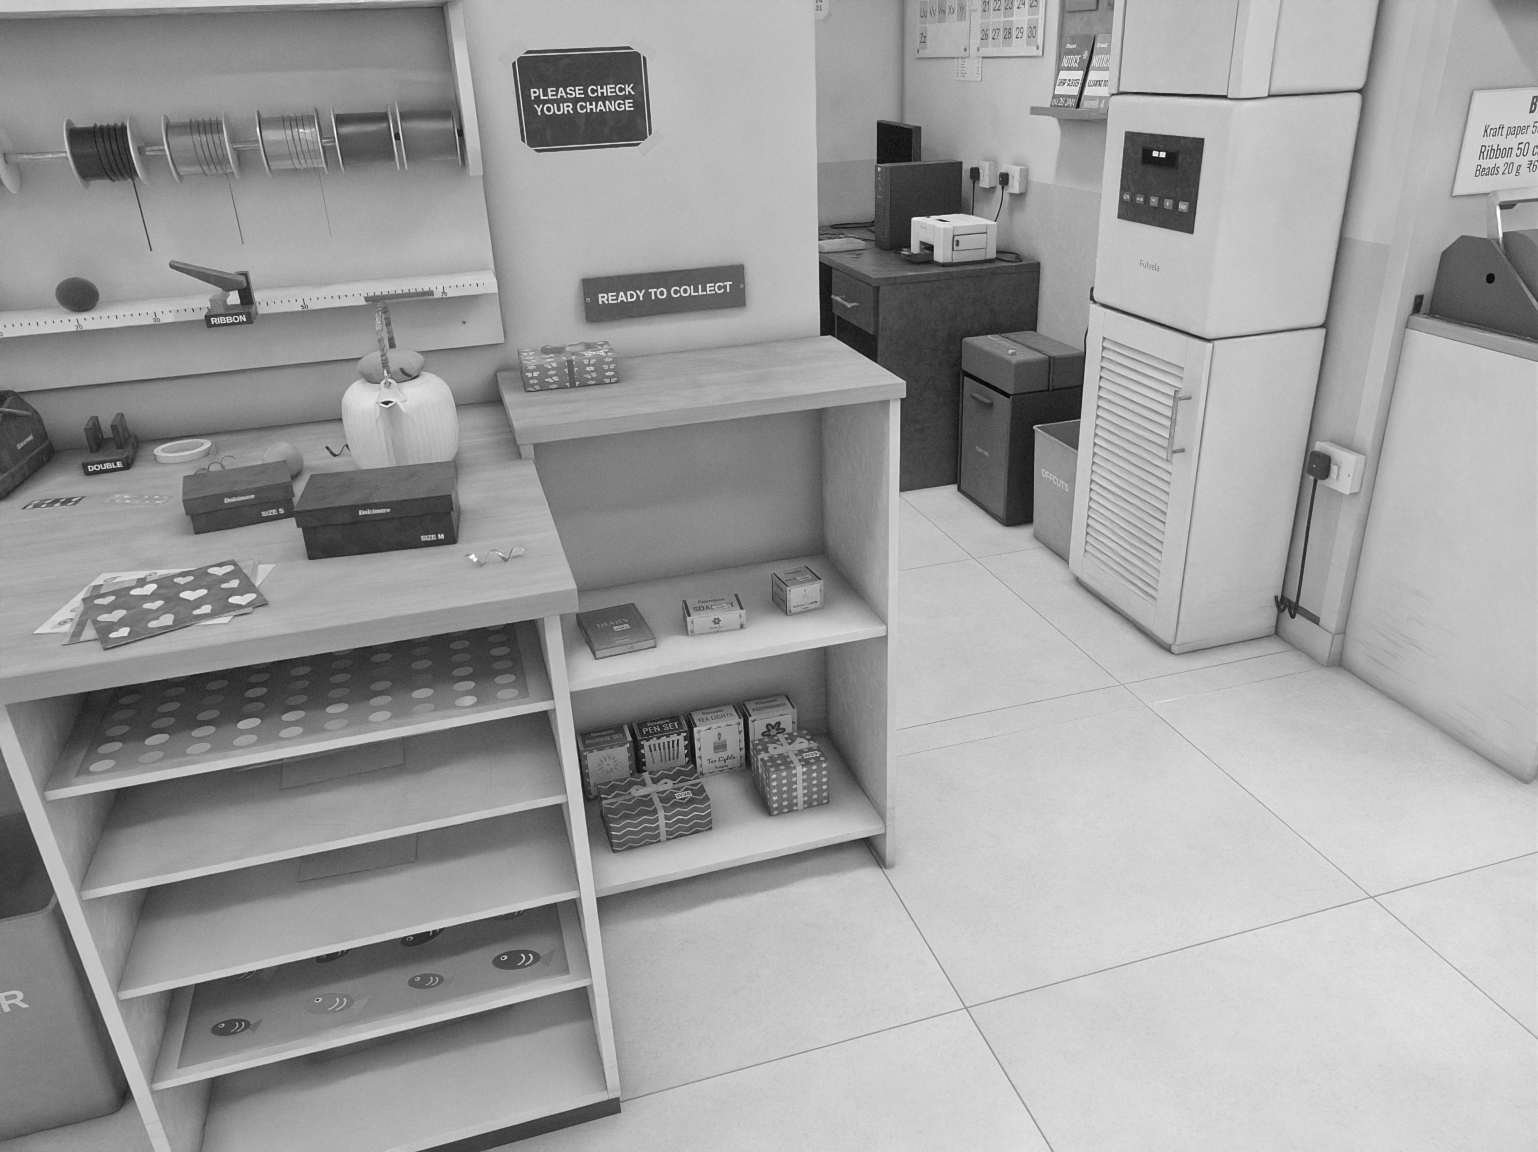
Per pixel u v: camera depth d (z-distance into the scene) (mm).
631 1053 1775
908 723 2609
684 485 2089
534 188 1812
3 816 1733
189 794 1422
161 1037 1450
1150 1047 1748
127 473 1642
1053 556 3421
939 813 2299
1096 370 2953
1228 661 2812
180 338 1730
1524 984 1835
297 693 1373
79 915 1260
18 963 1554
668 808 2068
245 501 1420
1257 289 2489
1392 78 2326
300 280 1747
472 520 1423
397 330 1817
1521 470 2214
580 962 1545
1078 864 2142
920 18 4329
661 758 2224
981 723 2597
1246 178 2374
